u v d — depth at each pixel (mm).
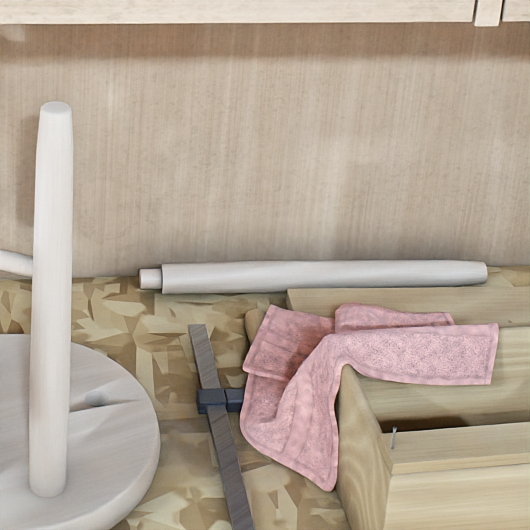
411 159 1743
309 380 1455
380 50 1676
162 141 1692
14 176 1687
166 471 1447
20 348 1563
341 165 1734
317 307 1681
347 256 1789
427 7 1029
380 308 1633
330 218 1763
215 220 1745
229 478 1422
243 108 1686
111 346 1627
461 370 1457
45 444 1335
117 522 1374
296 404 1460
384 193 1758
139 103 1667
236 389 1536
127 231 1737
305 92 1687
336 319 1622
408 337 1448
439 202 1773
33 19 996
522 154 1759
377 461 1303
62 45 1626
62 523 1332
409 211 1773
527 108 1732
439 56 1689
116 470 1398
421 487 1279
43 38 1619
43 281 1264
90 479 1385
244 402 1515
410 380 1442
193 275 1705
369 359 1431
